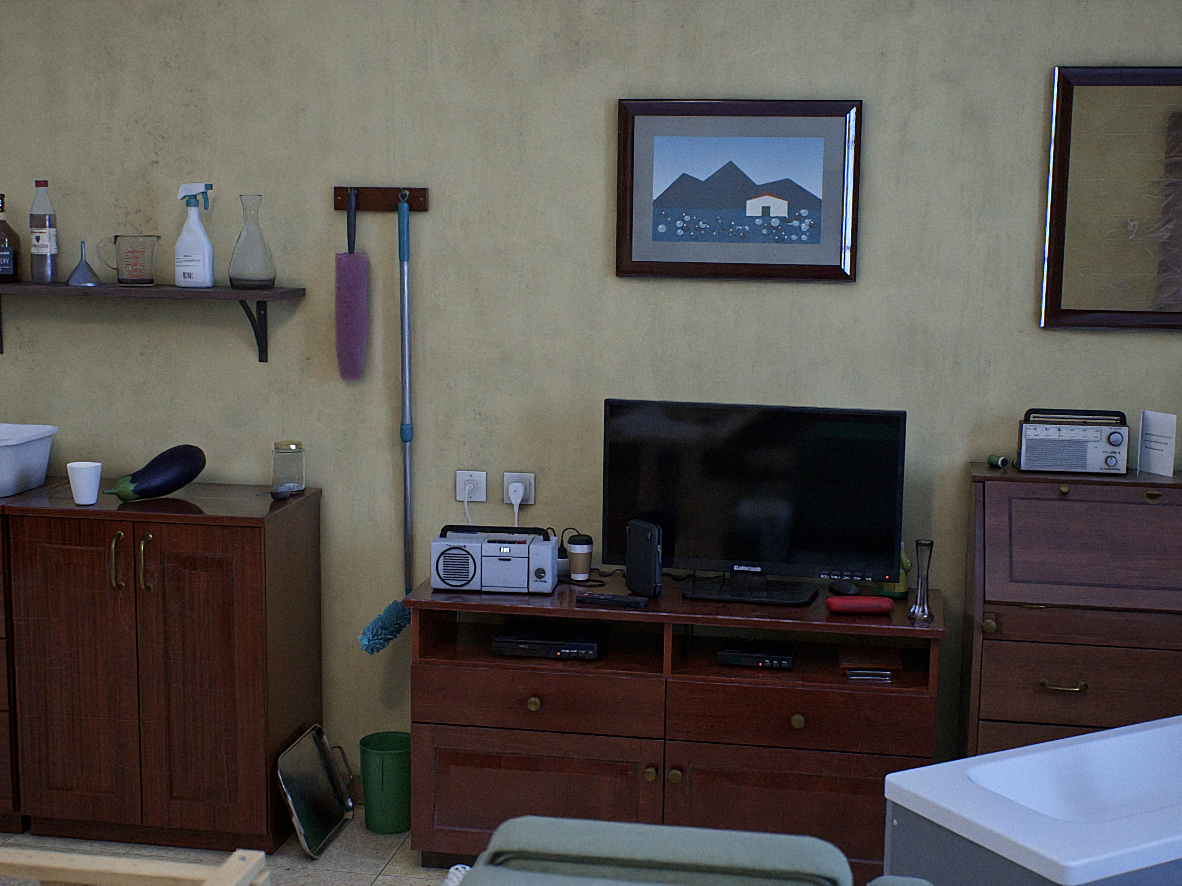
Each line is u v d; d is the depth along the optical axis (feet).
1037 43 13.014
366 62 13.948
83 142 14.481
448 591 13.300
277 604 13.608
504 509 14.321
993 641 12.341
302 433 14.533
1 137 14.603
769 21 13.337
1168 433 12.932
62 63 14.406
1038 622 12.270
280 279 14.359
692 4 13.421
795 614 12.725
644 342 13.897
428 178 14.004
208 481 14.751
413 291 14.172
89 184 14.528
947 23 13.107
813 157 13.378
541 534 13.342
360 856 13.774
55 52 14.402
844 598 12.702
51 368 14.847
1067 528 12.515
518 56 13.723
